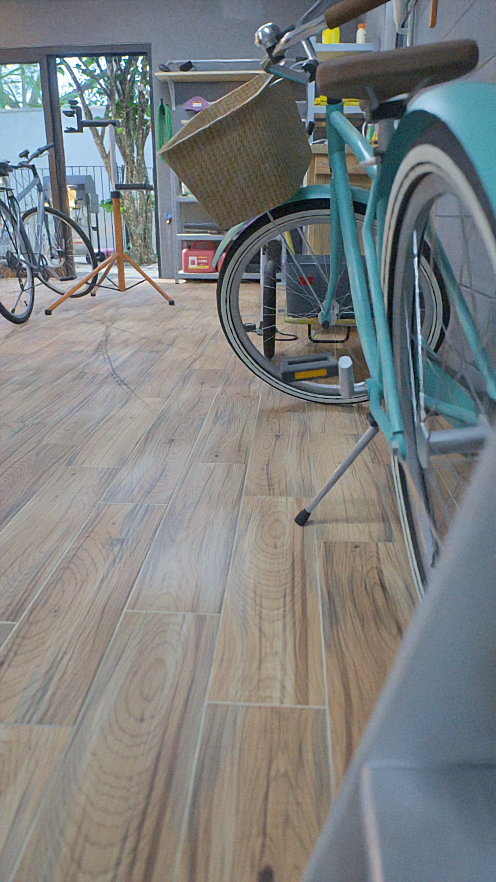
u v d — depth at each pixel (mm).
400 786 297
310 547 1115
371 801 290
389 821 279
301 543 1129
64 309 3970
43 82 5337
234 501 1295
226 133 1292
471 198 448
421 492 948
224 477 1414
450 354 1977
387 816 282
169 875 553
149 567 1051
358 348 2782
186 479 1403
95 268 4255
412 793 293
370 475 1423
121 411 1890
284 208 1539
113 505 1277
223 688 781
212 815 611
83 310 3923
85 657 835
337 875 348
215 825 601
